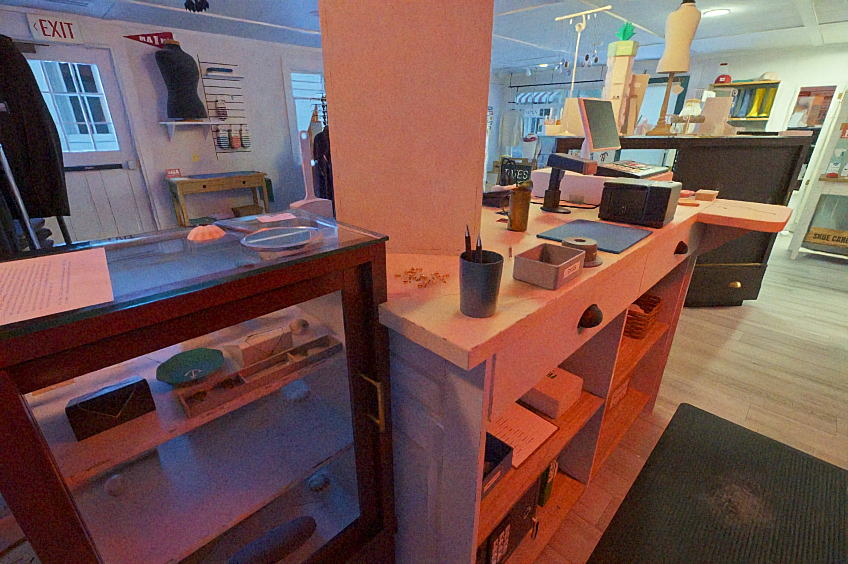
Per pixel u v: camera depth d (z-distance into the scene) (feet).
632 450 5.702
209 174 14.205
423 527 2.928
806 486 5.126
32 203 5.401
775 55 16.084
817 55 15.266
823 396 6.829
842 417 6.344
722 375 7.392
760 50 16.314
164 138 13.271
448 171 2.772
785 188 8.968
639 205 3.803
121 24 11.709
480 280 1.954
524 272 2.477
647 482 5.181
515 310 2.134
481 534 2.859
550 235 3.447
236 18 11.389
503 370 2.149
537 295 2.318
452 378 2.208
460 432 2.287
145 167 13.072
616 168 4.665
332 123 2.728
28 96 4.965
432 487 2.706
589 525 4.642
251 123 15.082
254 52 14.486
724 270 9.539
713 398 6.777
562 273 2.378
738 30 12.858
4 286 1.445
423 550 3.026
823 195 13.679
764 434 5.997
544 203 4.558
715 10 10.493
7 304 1.303
